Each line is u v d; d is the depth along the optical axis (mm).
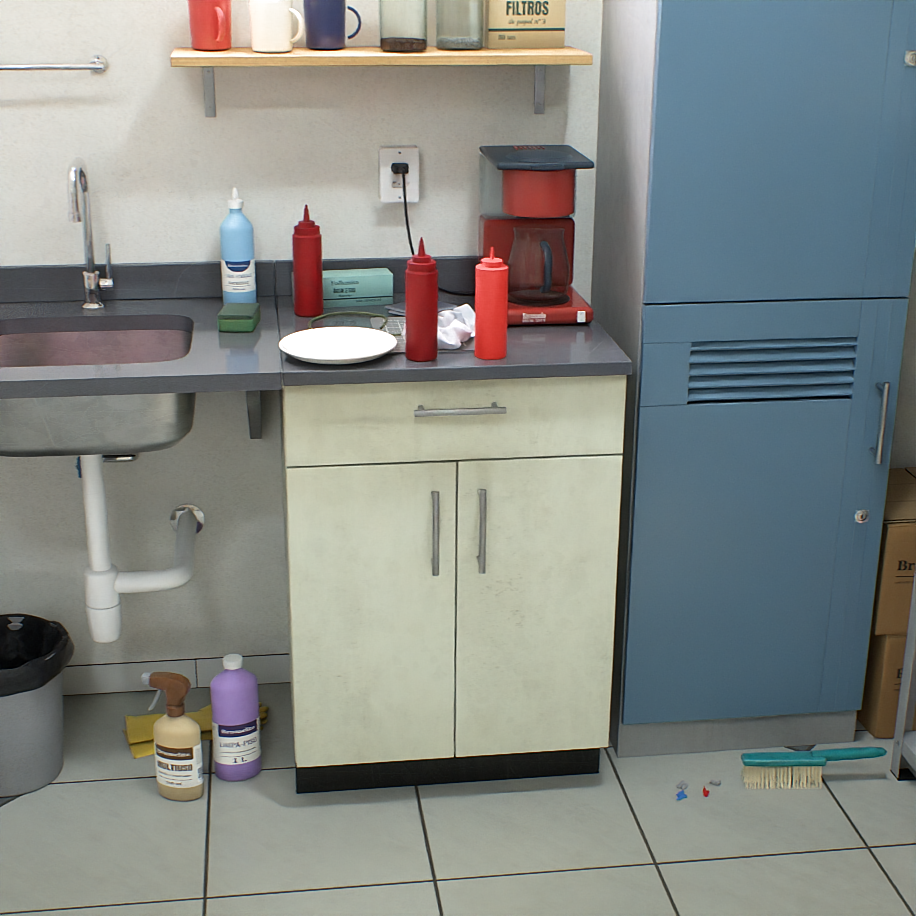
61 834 2718
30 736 2798
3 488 3026
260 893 2560
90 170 2832
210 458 3063
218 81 2807
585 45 2876
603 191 2905
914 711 2898
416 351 2506
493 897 2551
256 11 2631
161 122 2819
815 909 2527
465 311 2712
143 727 3049
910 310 3159
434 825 2753
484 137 2911
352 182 2907
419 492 2590
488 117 2899
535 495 2622
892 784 2895
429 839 2711
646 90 2560
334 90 2841
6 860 2642
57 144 2807
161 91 2799
